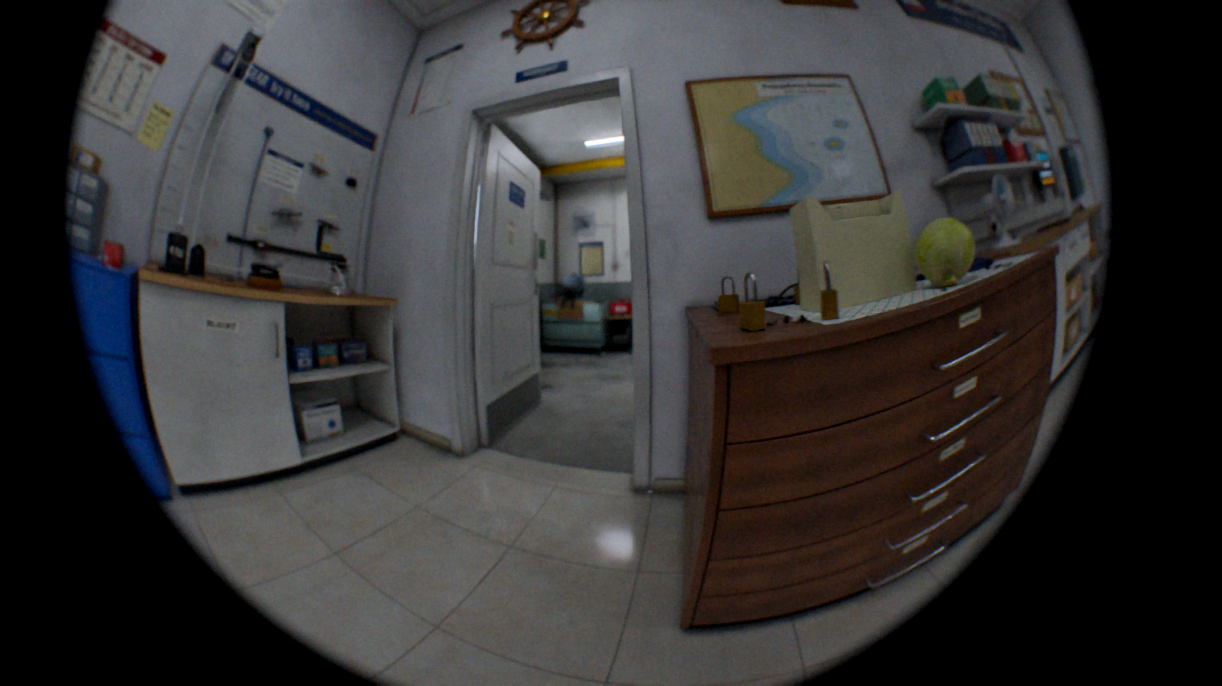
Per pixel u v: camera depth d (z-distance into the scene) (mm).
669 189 1289
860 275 493
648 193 1311
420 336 1450
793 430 335
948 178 755
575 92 1613
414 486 834
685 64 1426
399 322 1515
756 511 300
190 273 430
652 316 1173
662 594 362
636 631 229
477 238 1676
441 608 245
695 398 720
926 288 406
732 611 195
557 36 1724
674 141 1338
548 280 4863
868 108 1084
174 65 376
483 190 1750
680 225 1237
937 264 352
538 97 1645
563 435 1565
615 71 1511
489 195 1800
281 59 1047
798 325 439
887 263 477
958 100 713
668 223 1253
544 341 4088
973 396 187
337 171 1511
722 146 1246
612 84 1547
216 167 715
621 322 4630
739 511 310
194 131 568
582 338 3959
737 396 383
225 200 771
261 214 983
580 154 4338
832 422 315
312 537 294
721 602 219
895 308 341
